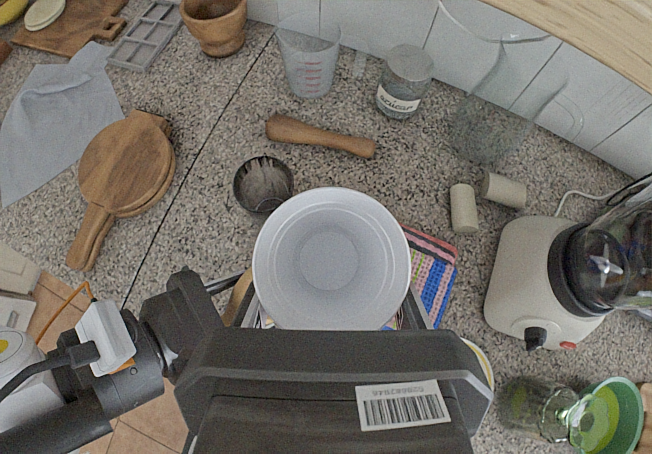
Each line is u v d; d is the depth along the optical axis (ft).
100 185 1.646
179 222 1.752
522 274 1.439
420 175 1.890
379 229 0.640
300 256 0.928
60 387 0.720
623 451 1.317
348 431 0.305
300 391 0.350
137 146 1.714
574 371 1.631
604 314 1.203
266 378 0.361
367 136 1.938
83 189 1.635
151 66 2.023
